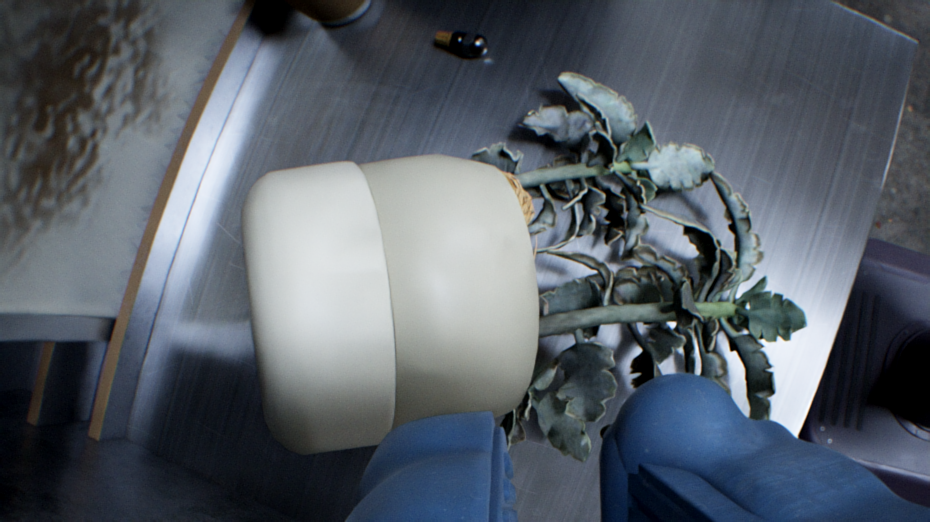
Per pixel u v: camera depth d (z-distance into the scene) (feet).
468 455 0.282
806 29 1.112
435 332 0.939
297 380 0.913
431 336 0.940
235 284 1.459
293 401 0.938
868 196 1.169
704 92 1.195
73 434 1.466
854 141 1.149
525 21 1.230
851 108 1.134
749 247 1.141
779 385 1.284
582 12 1.203
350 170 0.943
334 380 0.926
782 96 1.162
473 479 0.255
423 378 0.978
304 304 0.868
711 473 0.270
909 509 0.225
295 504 1.524
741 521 0.239
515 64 1.255
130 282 1.401
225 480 1.549
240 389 1.501
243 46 1.284
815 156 1.176
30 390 1.628
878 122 1.126
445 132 1.312
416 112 1.314
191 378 1.520
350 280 0.879
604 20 1.199
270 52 1.339
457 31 1.226
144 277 1.404
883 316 3.203
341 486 1.495
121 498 1.259
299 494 1.518
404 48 1.288
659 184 1.175
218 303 1.475
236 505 1.466
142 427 1.570
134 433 1.578
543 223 1.204
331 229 0.874
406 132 1.326
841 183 1.177
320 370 0.911
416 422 0.326
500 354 0.994
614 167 1.167
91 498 1.202
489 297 0.942
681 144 1.229
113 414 1.506
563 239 1.216
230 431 1.524
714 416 0.282
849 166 1.165
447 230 0.911
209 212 1.439
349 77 1.322
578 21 1.209
